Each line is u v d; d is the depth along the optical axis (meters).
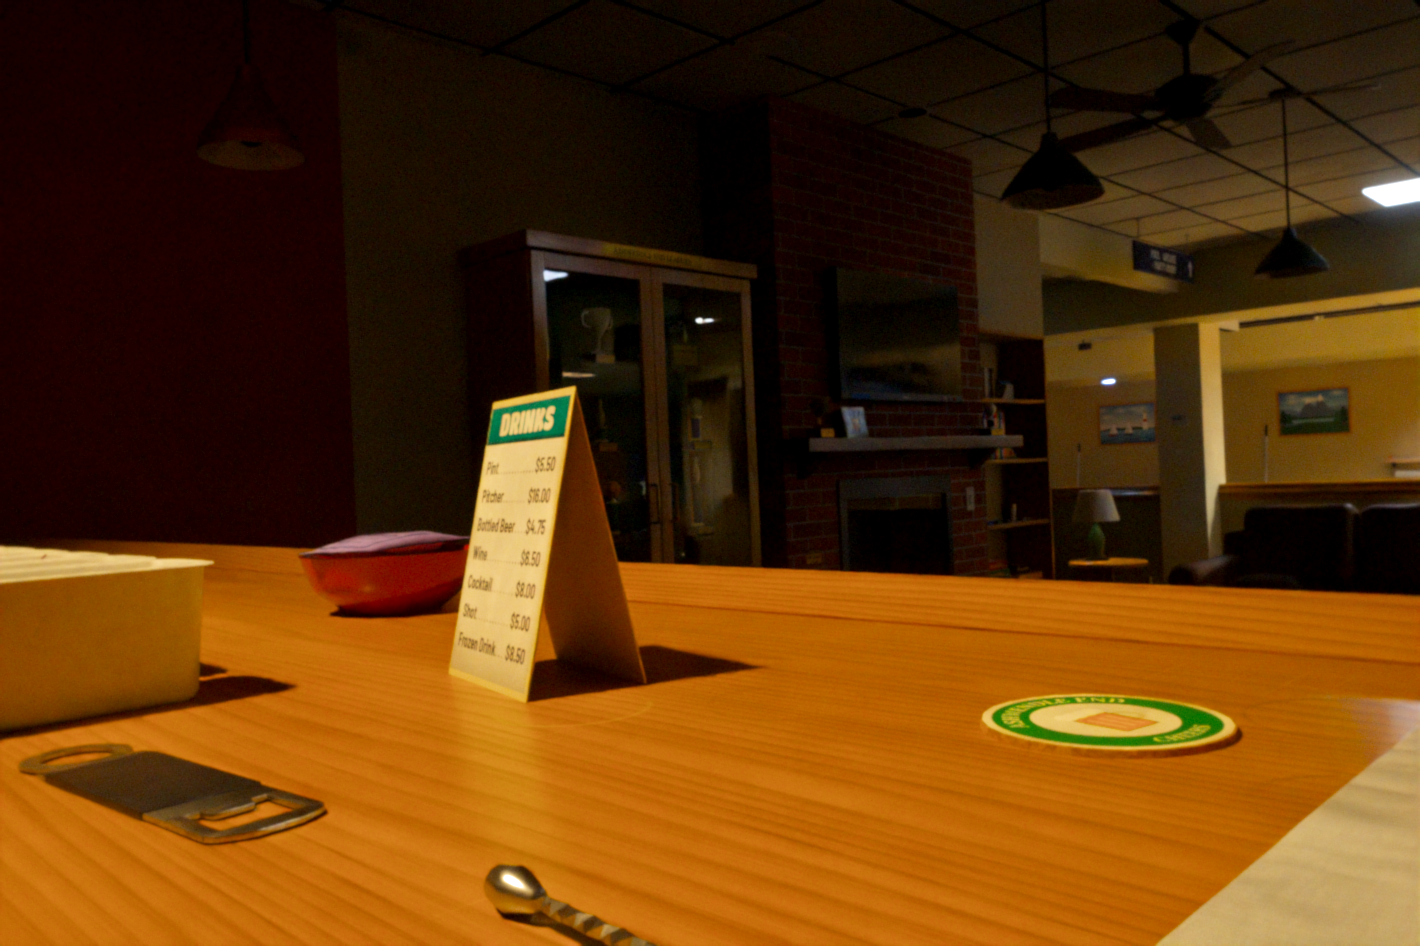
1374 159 6.016
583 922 0.240
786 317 4.581
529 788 0.371
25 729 0.502
